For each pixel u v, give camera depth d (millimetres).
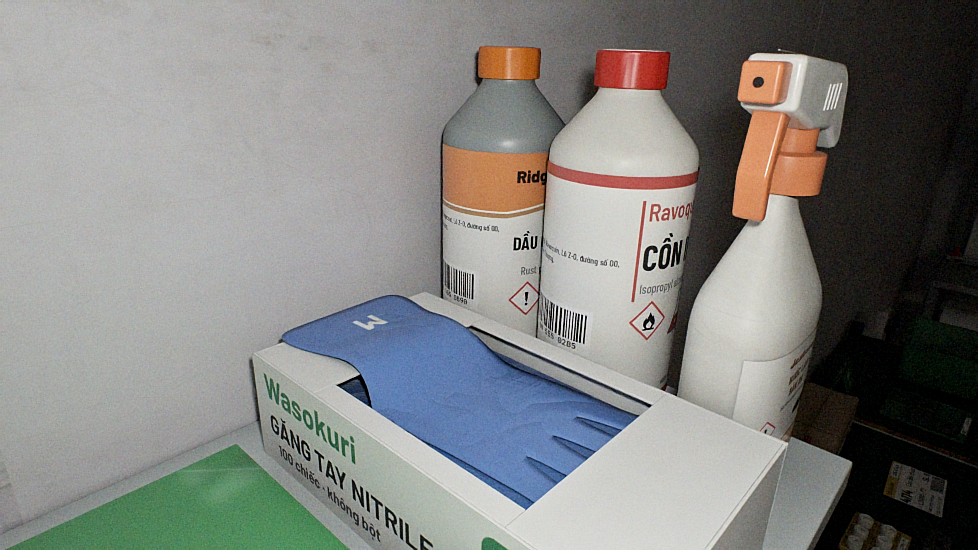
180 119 300
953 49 2206
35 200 264
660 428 270
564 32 507
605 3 539
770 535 298
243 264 345
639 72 313
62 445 298
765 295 277
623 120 314
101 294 294
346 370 310
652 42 617
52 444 295
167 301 318
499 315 403
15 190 258
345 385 326
